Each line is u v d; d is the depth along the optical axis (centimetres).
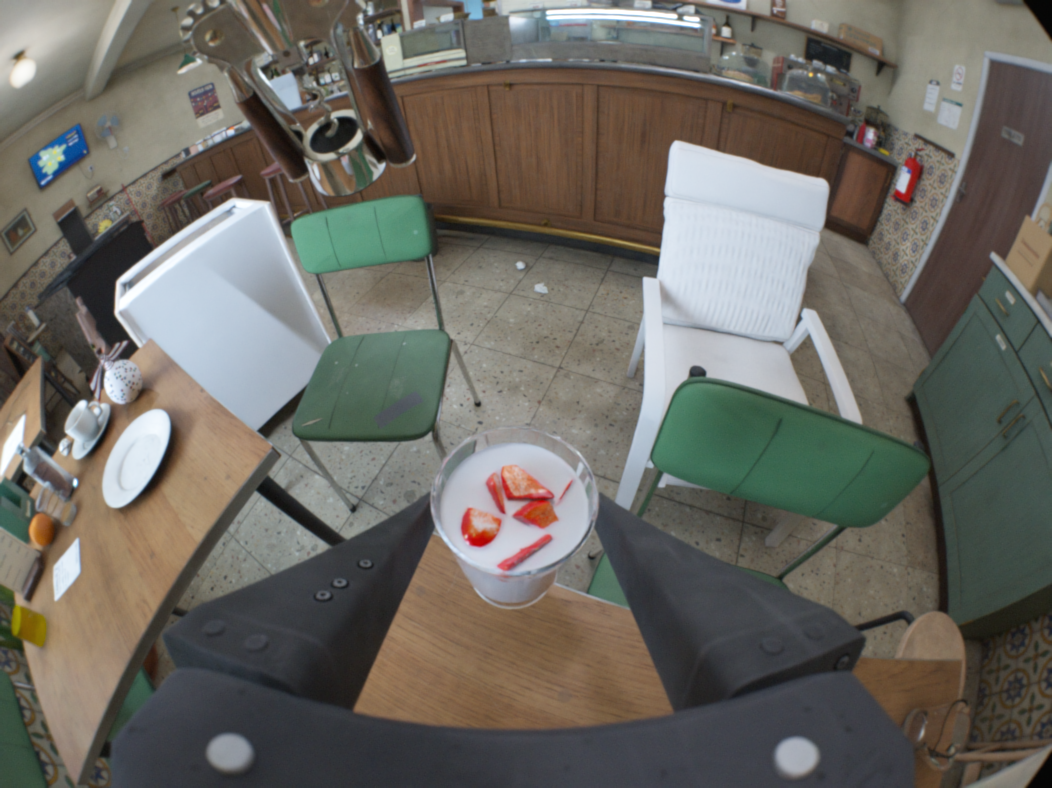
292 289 116.4
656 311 90.5
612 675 24.4
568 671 25.1
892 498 29.3
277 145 11.8
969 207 84.2
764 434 33.4
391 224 78.3
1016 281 41.7
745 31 179.4
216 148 248.2
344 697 5.4
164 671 70.5
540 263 200.3
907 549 78.5
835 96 157.8
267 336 115.6
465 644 27.2
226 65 7.1
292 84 193.3
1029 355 38.0
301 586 6.9
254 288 103.6
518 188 192.5
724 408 34.4
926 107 96.2
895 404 118.9
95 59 100.6
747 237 84.7
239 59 6.9
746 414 33.5
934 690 12.9
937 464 84.8
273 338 118.1
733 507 104.0
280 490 48.8
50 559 27.5
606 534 12.9
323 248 81.6
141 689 37.0
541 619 28.2
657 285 97.9
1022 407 40.8
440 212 225.8
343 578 7.6
